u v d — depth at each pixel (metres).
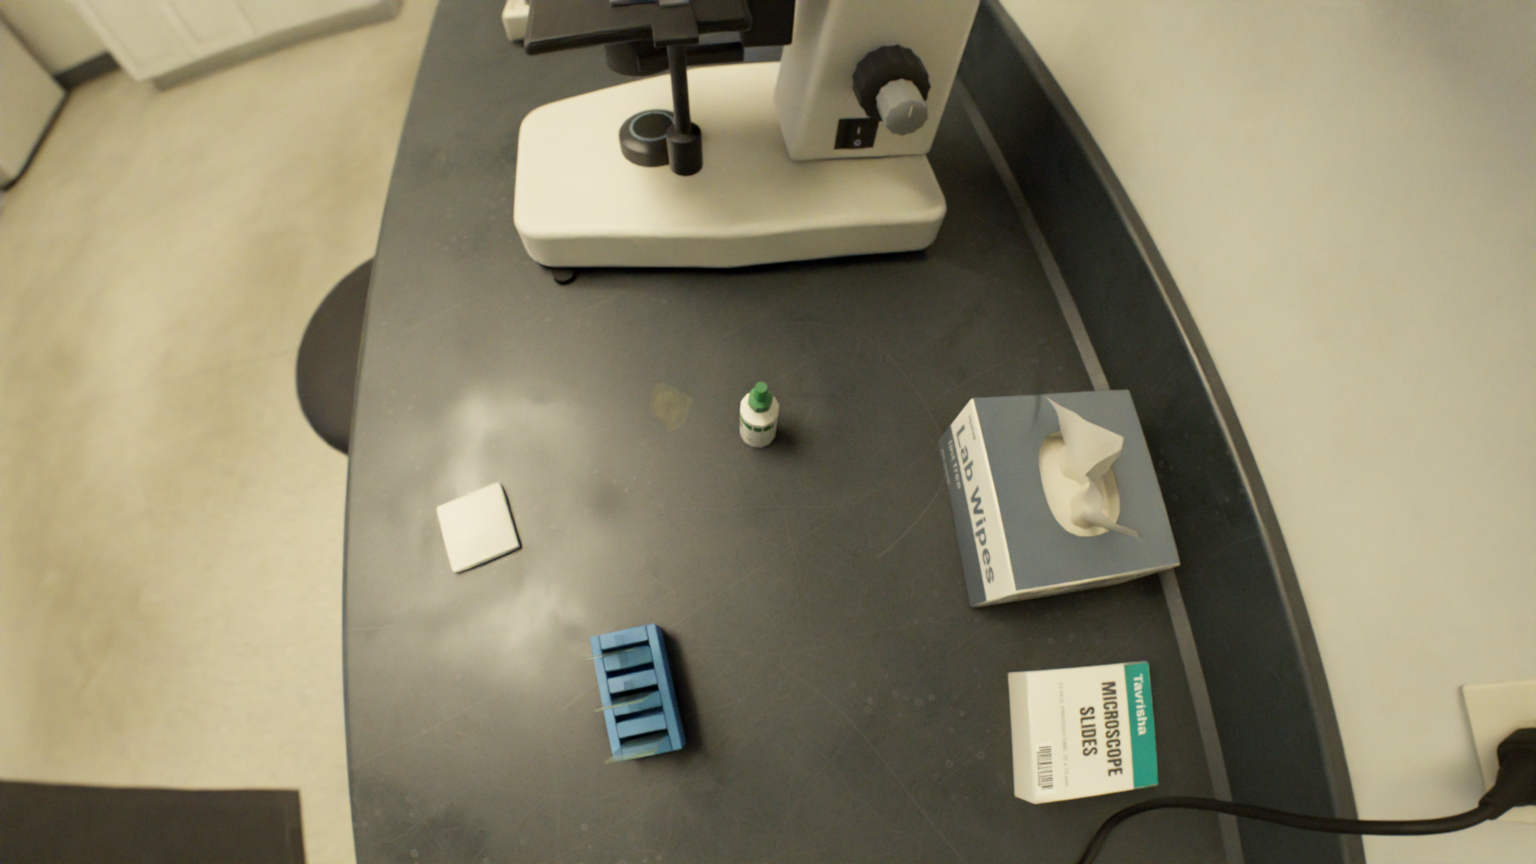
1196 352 0.345
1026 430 0.351
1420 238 0.198
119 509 1.101
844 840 0.329
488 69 0.555
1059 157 0.439
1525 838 0.154
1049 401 0.359
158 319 1.293
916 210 0.433
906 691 0.362
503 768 0.333
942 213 0.439
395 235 0.471
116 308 1.303
